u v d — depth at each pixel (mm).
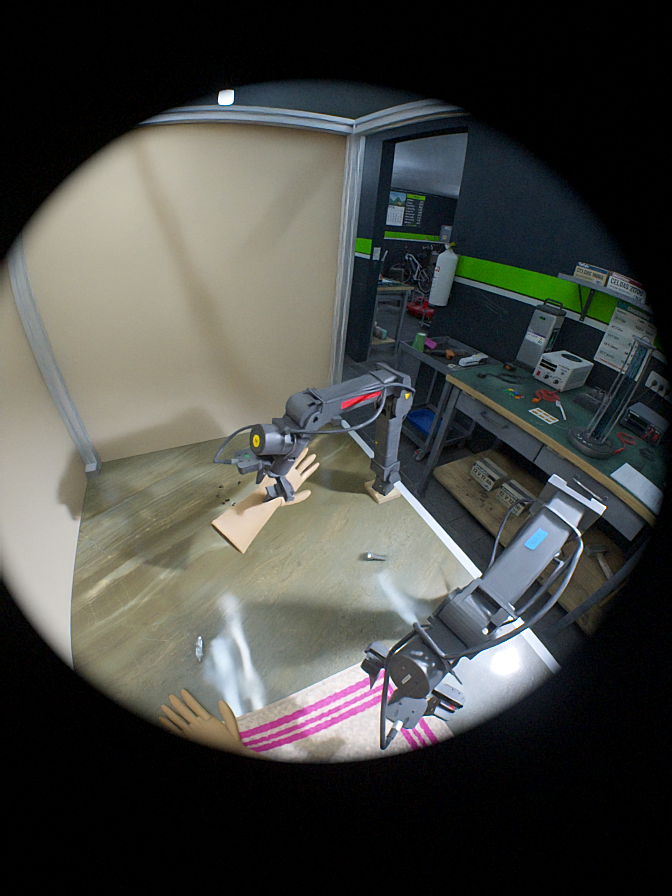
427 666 325
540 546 373
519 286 1669
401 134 2112
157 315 857
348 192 834
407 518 910
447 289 2054
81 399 893
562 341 1520
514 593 346
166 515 875
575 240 1308
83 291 741
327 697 528
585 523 401
